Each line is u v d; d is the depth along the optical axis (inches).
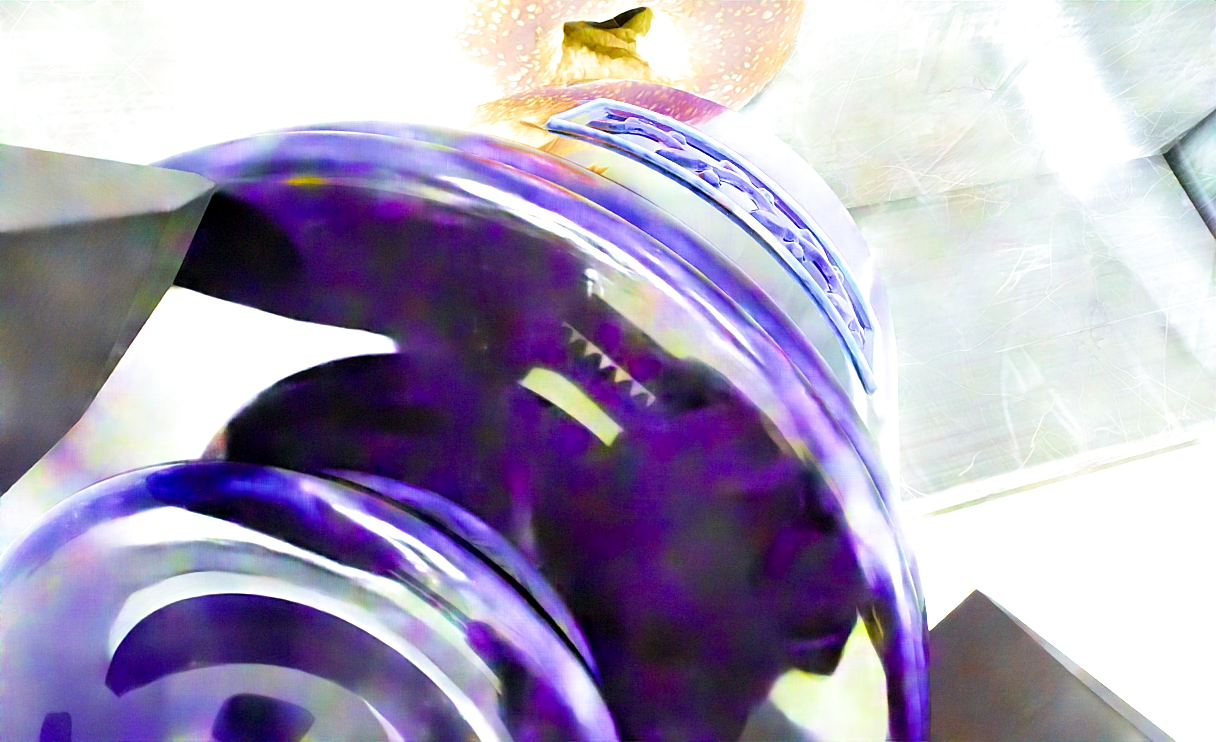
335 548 2.82
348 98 11.87
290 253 3.30
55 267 2.18
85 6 9.81
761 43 11.41
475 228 3.14
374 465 3.47
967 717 3.89
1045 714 3.60
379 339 3.31
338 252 3.26
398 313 3.27
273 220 3.28
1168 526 18.45
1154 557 18.10
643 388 3.17
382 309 3.28
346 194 3.20
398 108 12.27
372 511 2.83
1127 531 18.19
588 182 3.34
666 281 3.09
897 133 16.69
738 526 3.24
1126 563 17.90
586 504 3.33
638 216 3.31
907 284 18.02
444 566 2.81
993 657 3.90
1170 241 20.03
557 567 3.43
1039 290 18.71
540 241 3.11
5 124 10.72
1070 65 16.69
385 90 11.94
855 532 3.20
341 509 2.83
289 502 2.85
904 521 3.51
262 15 10.49
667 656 3.45
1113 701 3.52
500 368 3.24
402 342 3.29
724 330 3.10
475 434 3.34
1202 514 18.74
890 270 18.06
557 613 3.39
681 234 3.34
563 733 2.86
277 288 3.34
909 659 3.33
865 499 3.20
